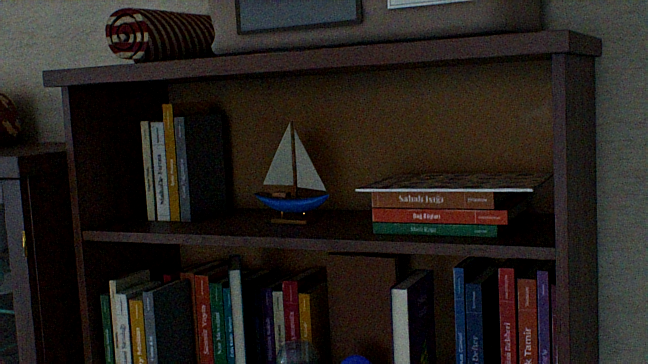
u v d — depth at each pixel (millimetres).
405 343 1275
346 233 1339
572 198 1157
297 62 1237
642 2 1346
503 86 1439
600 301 1437
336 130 1592
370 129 1560
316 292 1516
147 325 1498
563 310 1140
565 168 1114
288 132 1464
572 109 1155
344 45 1249
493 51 1105
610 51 1378
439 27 1173
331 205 1617
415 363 1291
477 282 1332
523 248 1157
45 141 1960
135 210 1656
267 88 1647
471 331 1322
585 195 1275
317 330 1520
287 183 1479
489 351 1352
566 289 1134
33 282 1500
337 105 1584
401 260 1566
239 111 1683
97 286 1554
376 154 1561
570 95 1139
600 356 1449
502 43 1098
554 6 1408
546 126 1415
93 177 1543
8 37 1970
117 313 1525
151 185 1582
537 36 1077
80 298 1533
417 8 1188
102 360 1568
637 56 1360
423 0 1175
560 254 1132
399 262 1568
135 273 1604
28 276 1491
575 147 1181
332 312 1528
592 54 1261
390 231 1309
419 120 1515
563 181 1117
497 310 1401
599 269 1431
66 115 1492
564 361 1148
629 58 1366
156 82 1548
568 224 1126
